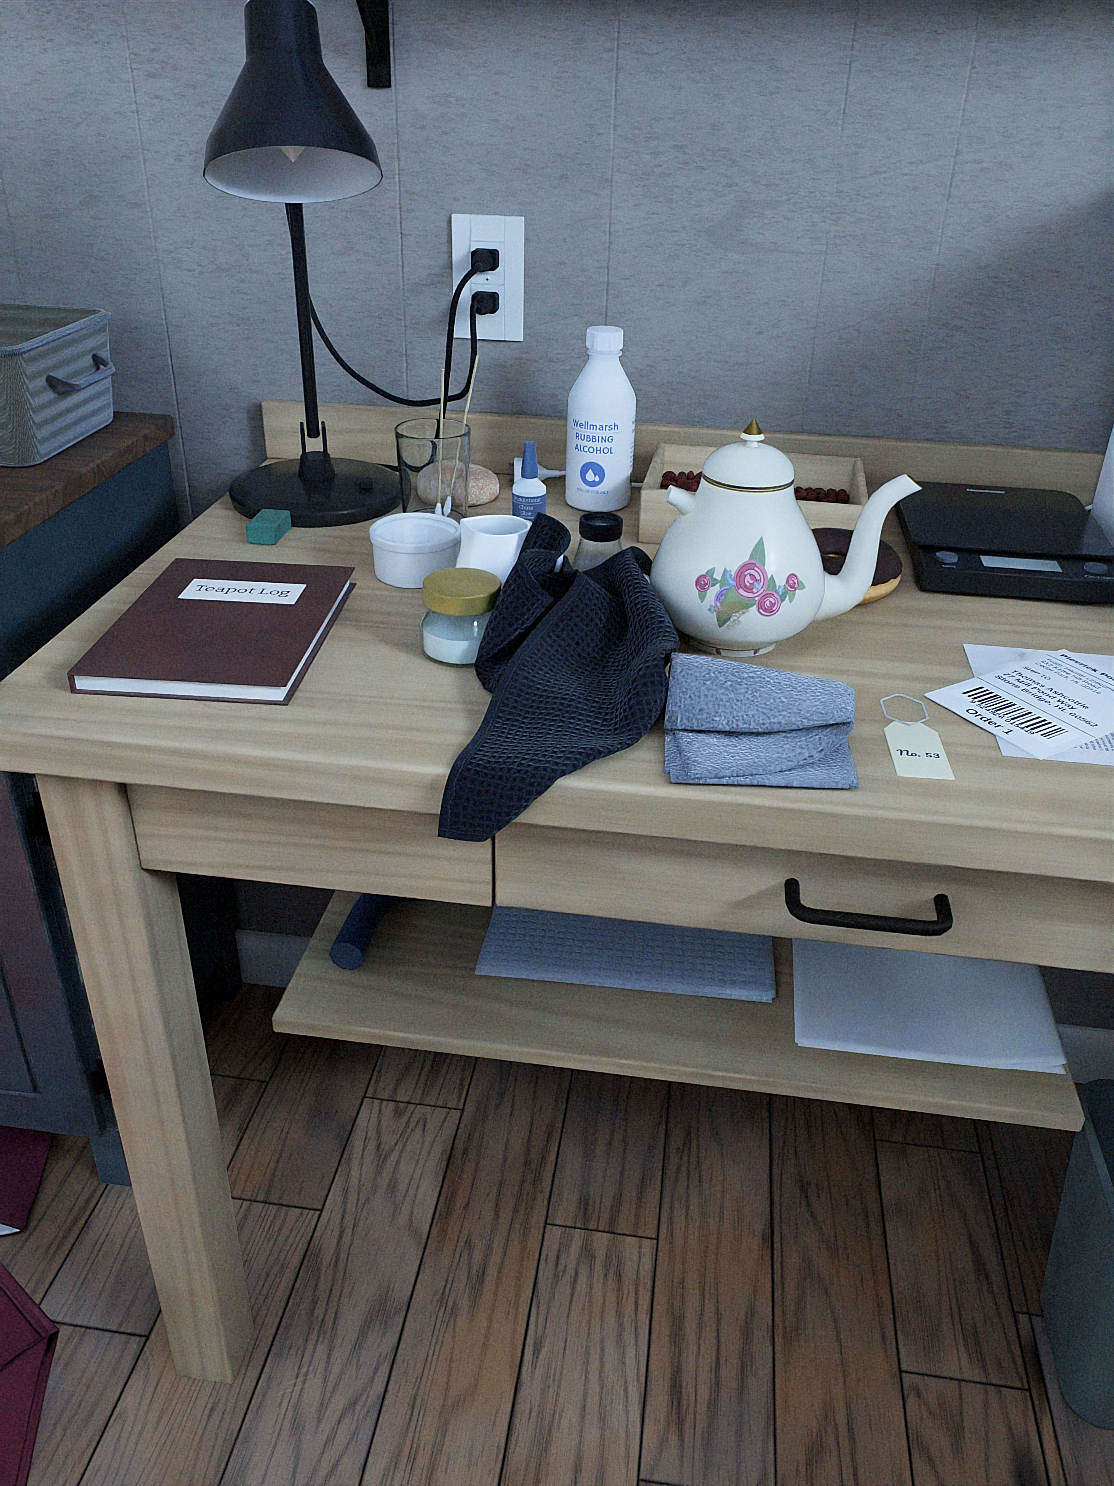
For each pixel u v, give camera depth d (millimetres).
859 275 1106
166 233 1178
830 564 943
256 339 1218
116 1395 1155
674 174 1086
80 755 763
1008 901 763
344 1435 1127
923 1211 1361
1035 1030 1131
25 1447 1107
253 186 929
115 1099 975
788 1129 1460
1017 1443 1135
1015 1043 1122
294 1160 1402
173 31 1086
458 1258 1294
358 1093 1494
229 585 927
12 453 1077
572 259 1135
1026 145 1035
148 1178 1021
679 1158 1418
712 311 1141
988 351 1123
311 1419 1139
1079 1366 1130
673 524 864
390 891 835
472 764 726
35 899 1124
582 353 1178
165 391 1260
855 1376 1189
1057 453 1144
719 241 1109
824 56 1023
